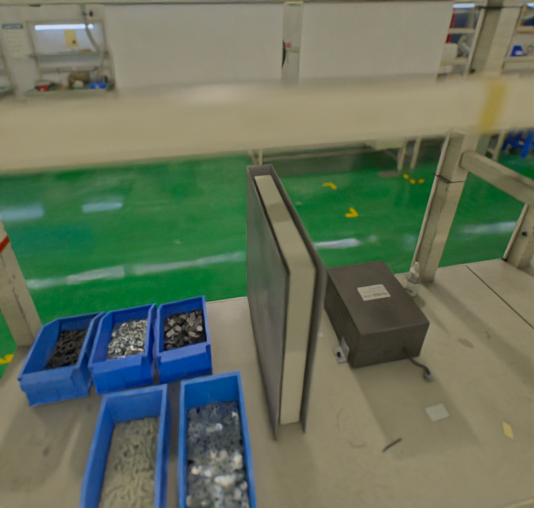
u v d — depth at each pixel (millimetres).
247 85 548
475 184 3953
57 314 2337
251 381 571
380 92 156
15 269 593
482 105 167
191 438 480
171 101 142
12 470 465
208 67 525
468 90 162
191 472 444
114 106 138
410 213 3415
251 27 510
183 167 4512
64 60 5744
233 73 535
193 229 3223
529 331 651
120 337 631
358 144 5176
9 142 135
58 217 3452
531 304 710
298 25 6177
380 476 453
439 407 529
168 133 145
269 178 579
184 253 2905
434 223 707
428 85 160
